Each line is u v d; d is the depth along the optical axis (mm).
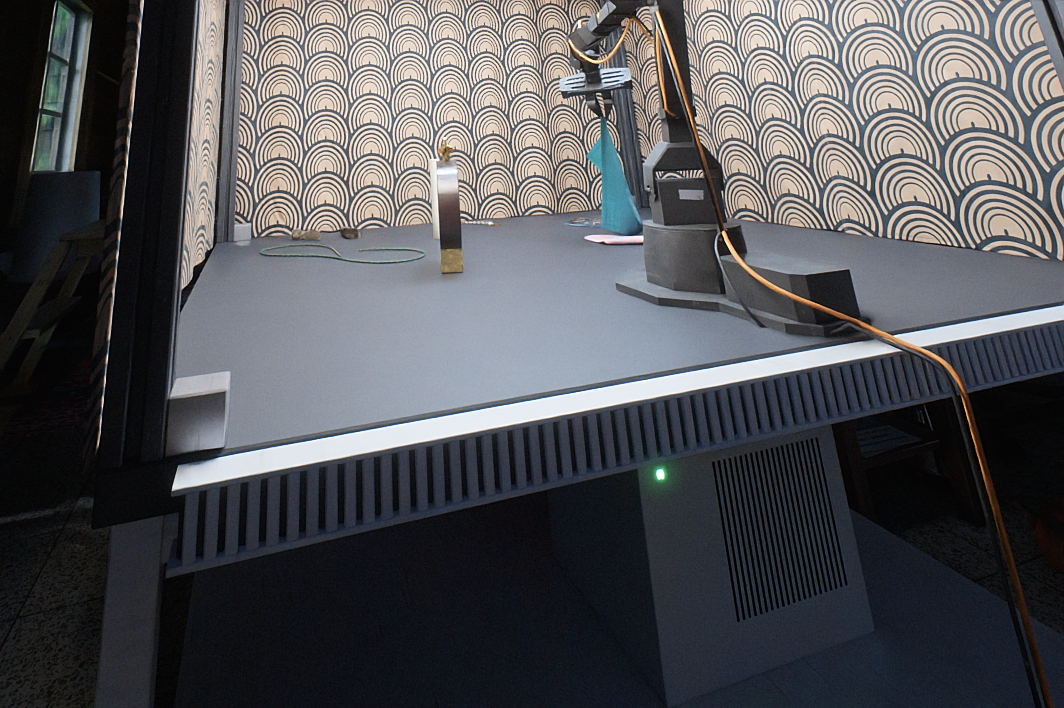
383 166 1510
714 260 674
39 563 1334
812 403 465
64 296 1904
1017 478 1489
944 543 1267
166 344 382
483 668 764
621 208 1127
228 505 343
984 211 886
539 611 853
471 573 935
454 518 1076
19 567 1323
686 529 763
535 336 570
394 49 1620
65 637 1121
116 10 4249
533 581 912
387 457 372
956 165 925
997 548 436
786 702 700
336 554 994
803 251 932
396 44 1627
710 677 720
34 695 1001
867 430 1434
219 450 374
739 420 444
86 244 1649
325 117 1522
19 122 2579
